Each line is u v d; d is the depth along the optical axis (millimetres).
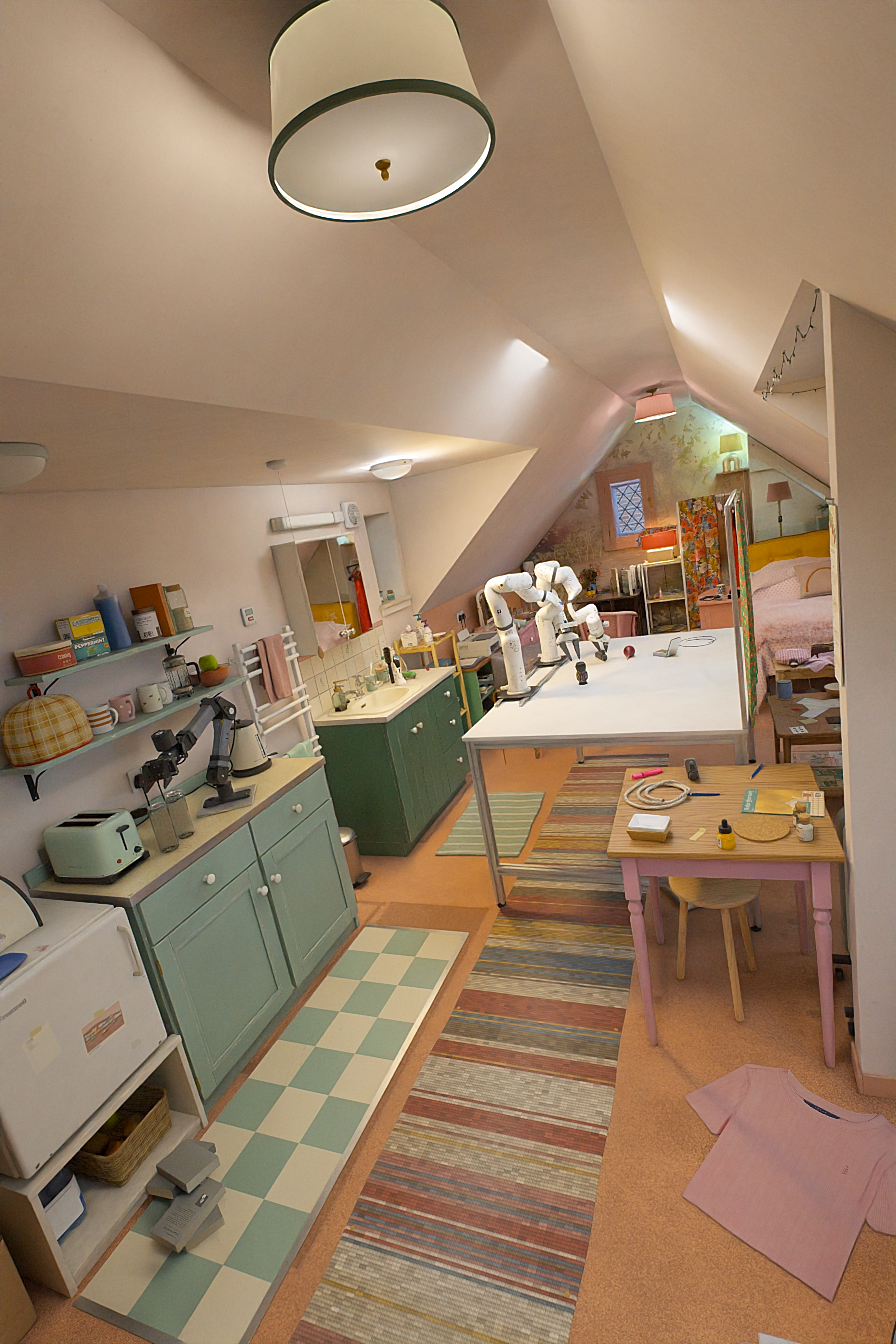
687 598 6927
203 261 1249
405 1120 2097
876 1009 1828
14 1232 1773
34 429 1476
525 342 2848
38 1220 1695
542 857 3507
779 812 2039
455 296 2092
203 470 2570
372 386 2082
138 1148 2047
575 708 3044
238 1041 2385
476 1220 1759
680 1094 2013
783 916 2711
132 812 2523
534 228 1786
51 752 2127
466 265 1955
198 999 2241
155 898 2101
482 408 3007
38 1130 1709
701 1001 2354
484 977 2679
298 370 1721
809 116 856
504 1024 2414
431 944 2958
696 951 2606
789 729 3269
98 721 2356
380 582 5016
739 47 810
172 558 2902
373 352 1945
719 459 6703
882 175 880
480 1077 2205
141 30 902
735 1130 1866
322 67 845
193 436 1884
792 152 966
